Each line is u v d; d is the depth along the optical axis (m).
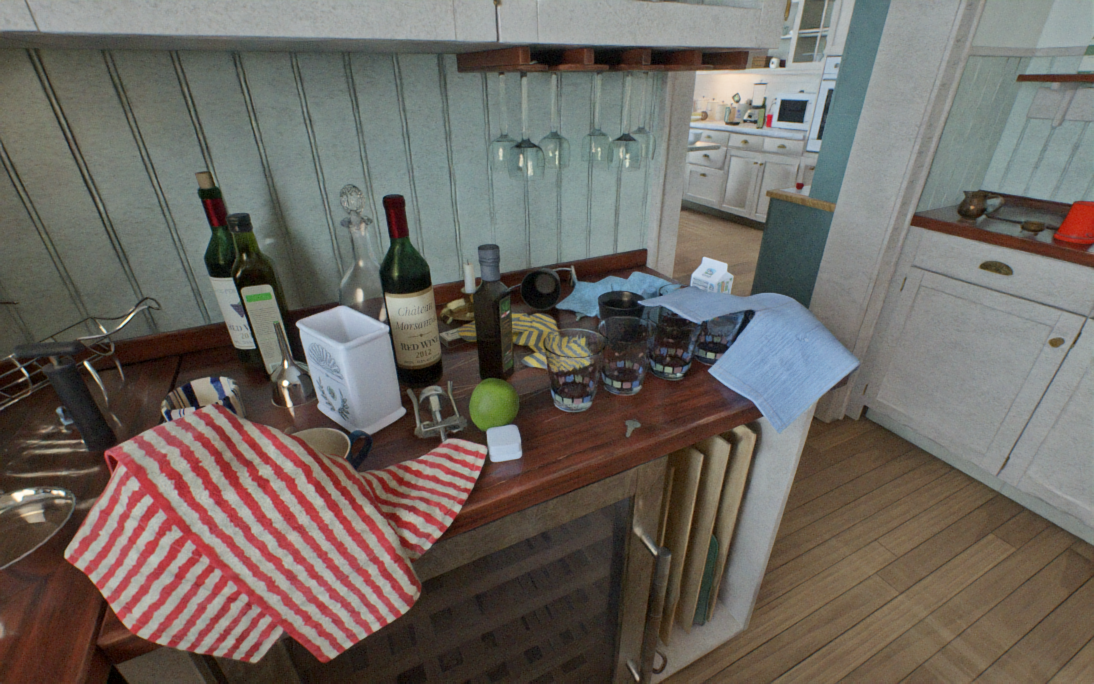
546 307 1.072
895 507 1.768
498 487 0.613
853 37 1.891
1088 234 1.454
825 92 4.002
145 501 0.447
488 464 0.649
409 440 0.693
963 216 1.683
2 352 0.808
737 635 1.367
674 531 1.068
